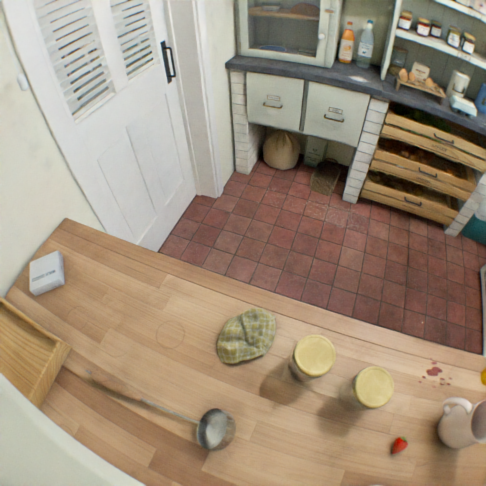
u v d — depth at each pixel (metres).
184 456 0.457
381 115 1.424
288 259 1.770
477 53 1.113
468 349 1.330
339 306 1.572
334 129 1.612
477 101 1.226
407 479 0.390
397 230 1.868
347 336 0.586
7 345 0.572
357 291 1.620
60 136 0.715
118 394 0.528
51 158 0.729
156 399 0.524
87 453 0.115
